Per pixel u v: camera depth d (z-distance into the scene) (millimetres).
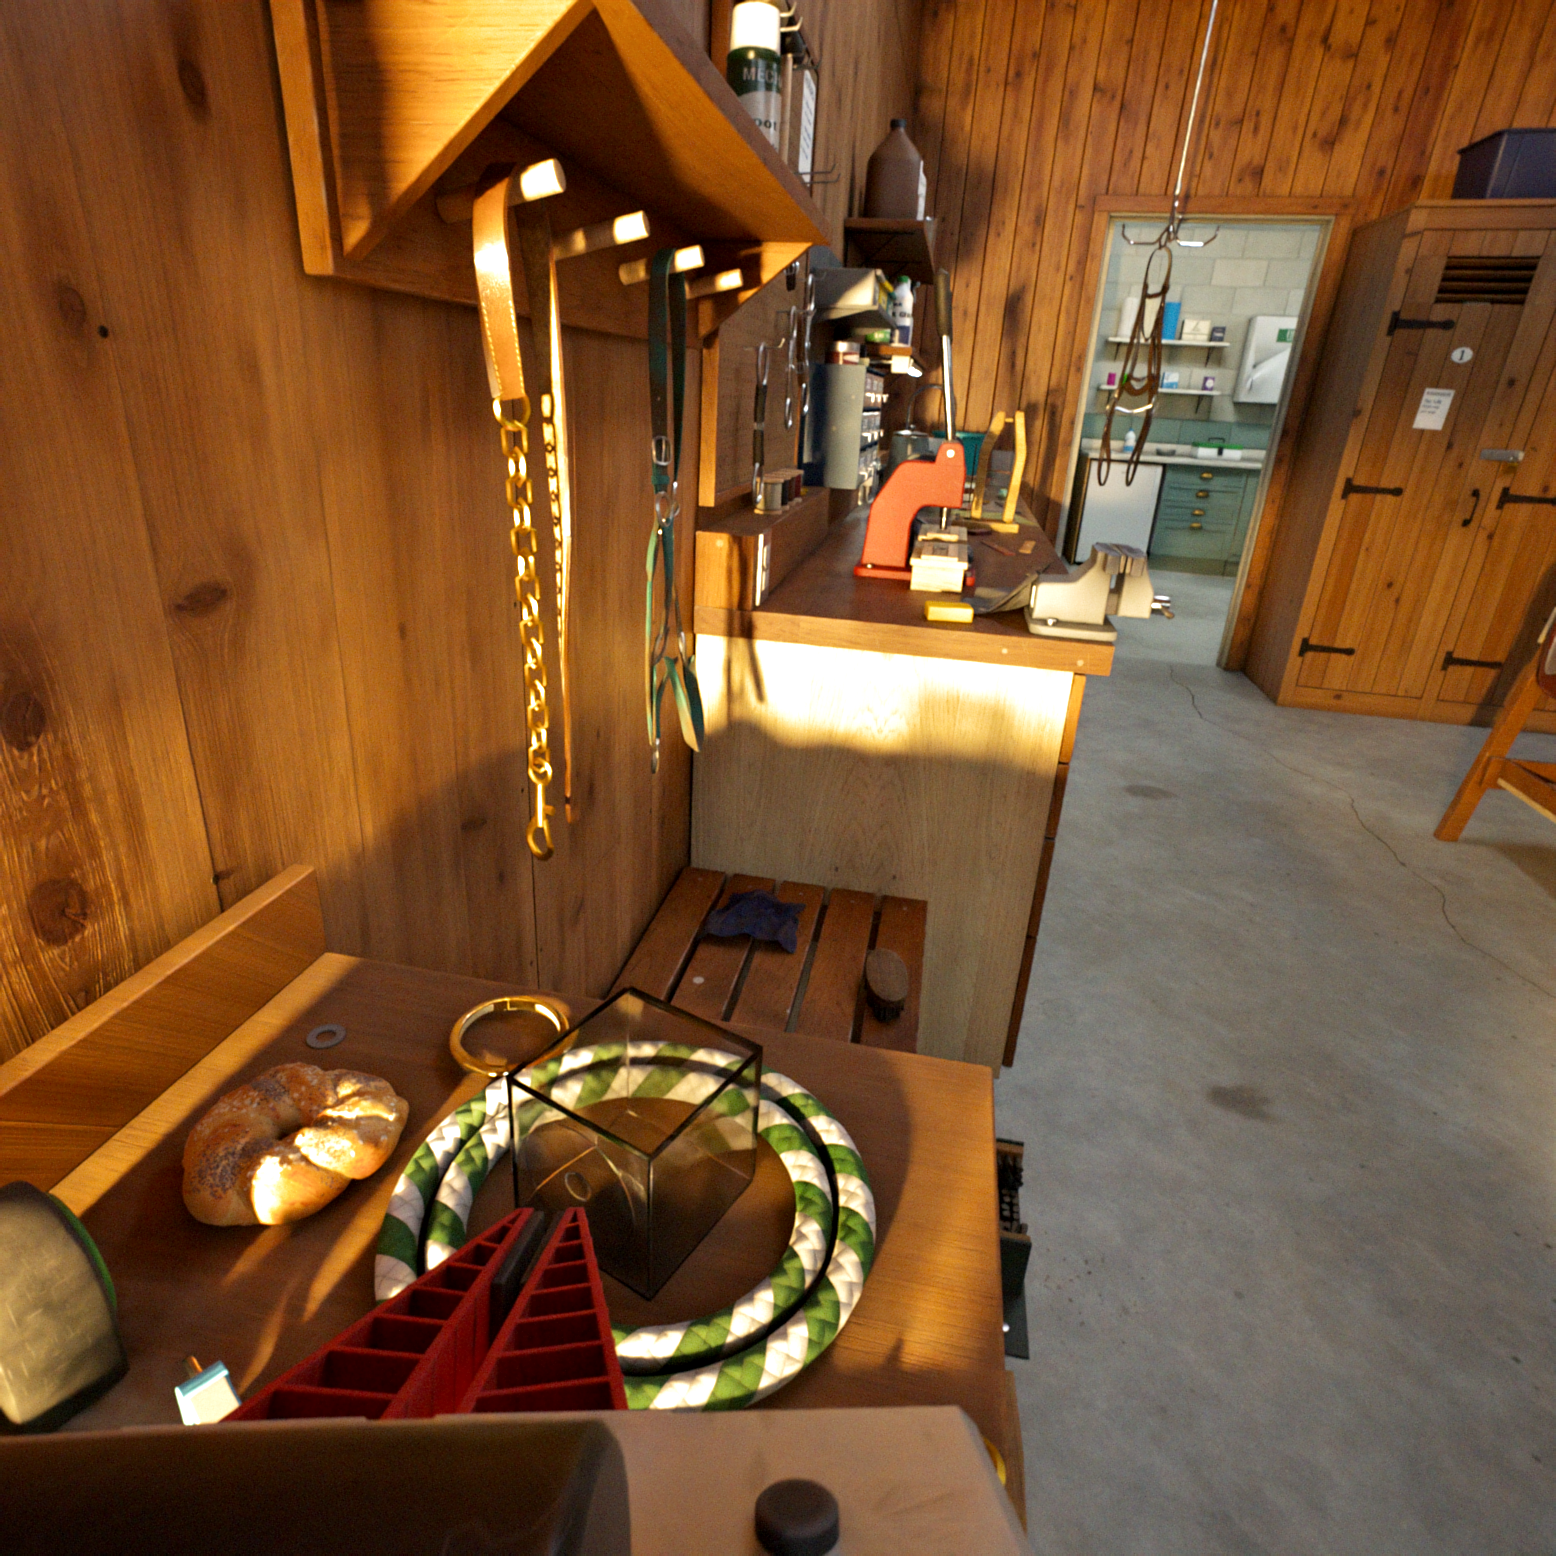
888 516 1762
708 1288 378
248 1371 338
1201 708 4183
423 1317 136
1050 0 3992
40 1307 305
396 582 659
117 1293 364
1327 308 4172
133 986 446
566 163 792
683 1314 367
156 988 451
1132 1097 1785
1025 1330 1317
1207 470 7319
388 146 501
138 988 445
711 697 1528
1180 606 6389
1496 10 3735
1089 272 4307
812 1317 351
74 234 394
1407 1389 1274
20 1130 389
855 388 2119
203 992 482
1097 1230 1490
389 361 617
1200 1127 1717
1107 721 3936
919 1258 397
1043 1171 1601
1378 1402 1254
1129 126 4093
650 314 917
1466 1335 1354
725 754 1559
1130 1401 1235
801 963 1342
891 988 1228
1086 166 4176
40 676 403
